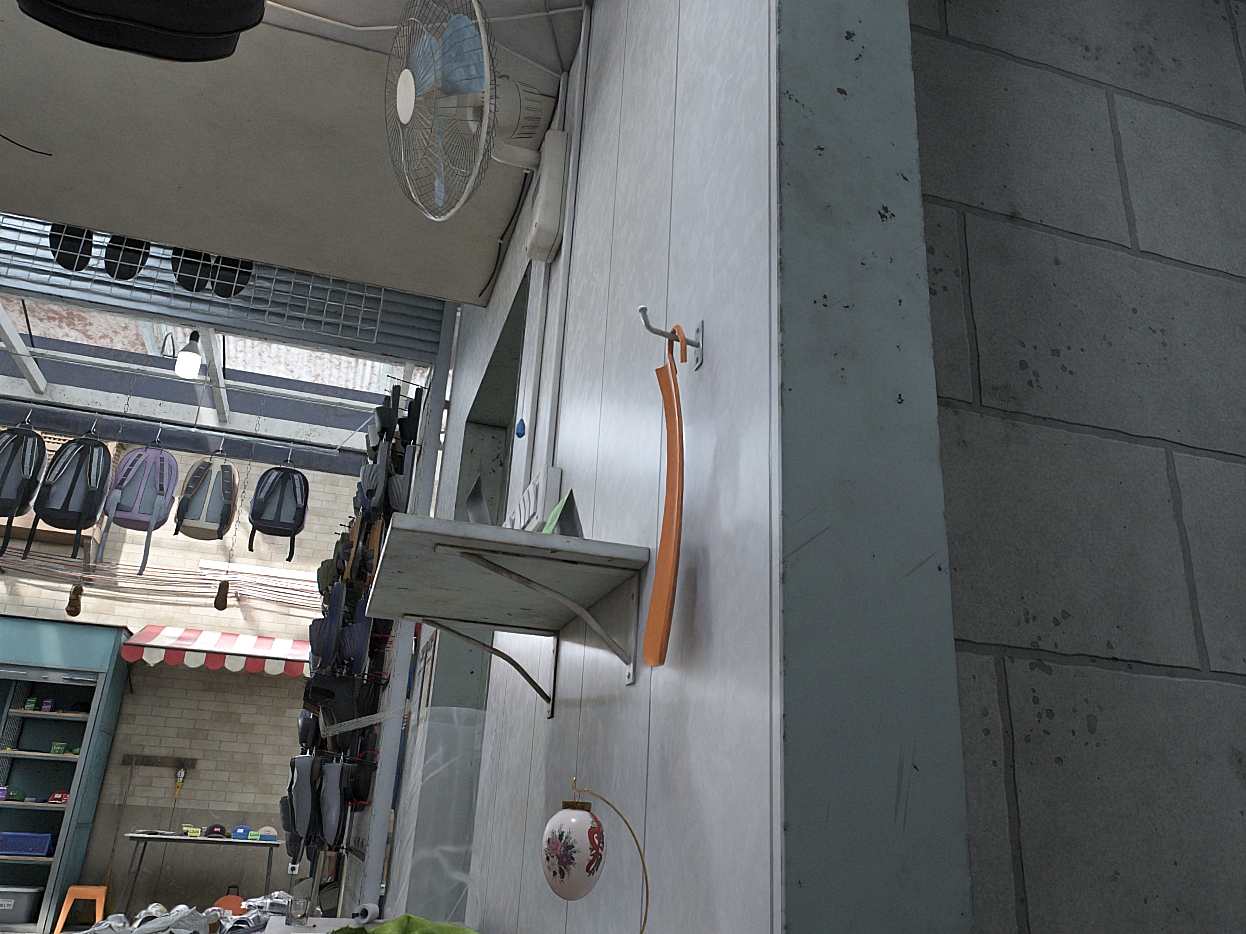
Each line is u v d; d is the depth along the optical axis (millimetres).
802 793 587
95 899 7988
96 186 2416
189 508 4926
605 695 1004
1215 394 935
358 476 6346
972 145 952
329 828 3213
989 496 812
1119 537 839
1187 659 817
